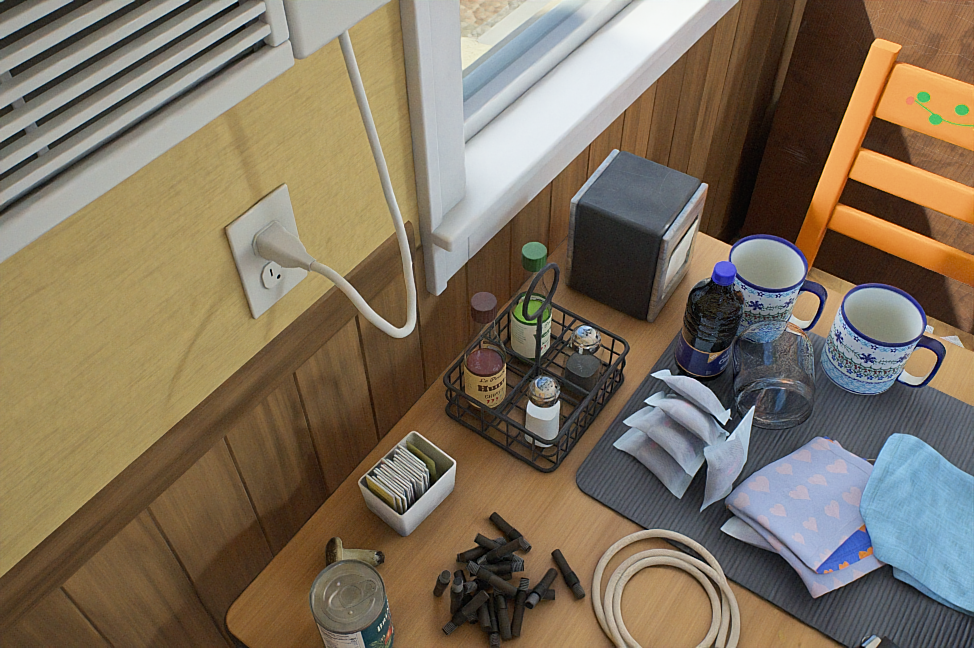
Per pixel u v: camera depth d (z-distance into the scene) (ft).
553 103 3.755
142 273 2.301
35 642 2.607
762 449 3.304
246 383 2.847
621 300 3.692
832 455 3.221
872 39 5.337
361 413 3.593
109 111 1.568
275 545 3.513
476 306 2.995
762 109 6.429
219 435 2.866
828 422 3.375
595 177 3.562
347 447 3.628
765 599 2.952
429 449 3.177
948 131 4.341
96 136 1.482
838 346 3.373
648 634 2.888
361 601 2.631
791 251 3.546
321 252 2.890
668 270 3.548
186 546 3.014
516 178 3.465
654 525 3.116
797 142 6.091
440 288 3.538
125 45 1.475
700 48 4.832
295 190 2.644
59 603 2.614
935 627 2.877
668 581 3.001
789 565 3.016
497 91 3.665
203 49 1.673
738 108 5.929
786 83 5.863
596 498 3.185
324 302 3.004
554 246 4.435
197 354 2.622
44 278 2.061
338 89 2.593
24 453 2.254
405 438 3.169
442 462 3.165
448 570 2.851
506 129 3.650
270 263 2.661
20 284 2.016
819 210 4.902
